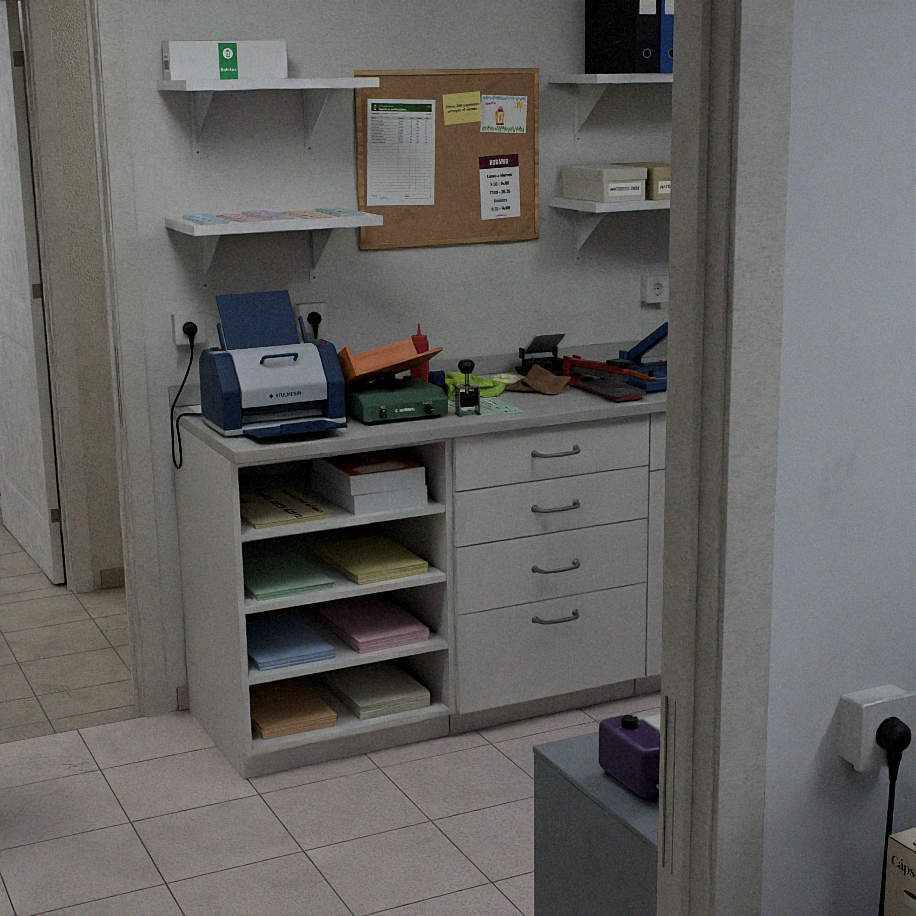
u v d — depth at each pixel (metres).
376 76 4.306
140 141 4.071
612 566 4.318
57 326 5.260
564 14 4.526
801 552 1.713
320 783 3.993
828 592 1.743
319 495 4.187
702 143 1.581
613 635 4.370
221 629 4.039
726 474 1.634
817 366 1.667
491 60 4.457
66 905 3.421
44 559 5.668
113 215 4.071
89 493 5.445
